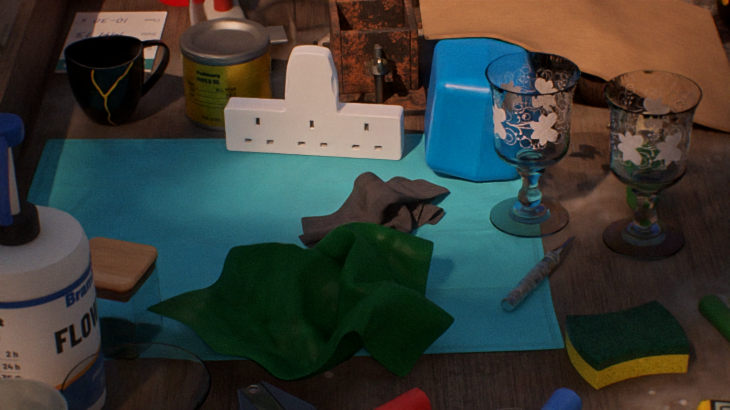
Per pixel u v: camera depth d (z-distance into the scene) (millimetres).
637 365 1463
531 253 1630
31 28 1877
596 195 1716
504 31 1825
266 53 1830
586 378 1464
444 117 1700
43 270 1323
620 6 1964
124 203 1723
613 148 1586
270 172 1766
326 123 1770
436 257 1628
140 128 1853
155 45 1846
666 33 1946
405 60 1874
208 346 1518
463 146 1711
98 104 1825
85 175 1770
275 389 1420
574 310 1553
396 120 1756
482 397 1451
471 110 1691
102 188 1747
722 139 1803
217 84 1815
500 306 1558
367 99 1878
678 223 1670
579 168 1761
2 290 1320
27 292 1324
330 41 1935
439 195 1721
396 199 1644
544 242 1647
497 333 1524
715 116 1819
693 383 1460
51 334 1348
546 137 1600
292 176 1758
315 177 1756
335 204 1712
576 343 1467
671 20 1991
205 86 1820
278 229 1672
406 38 1861
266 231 1672
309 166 1775
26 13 1885
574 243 1644
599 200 1708
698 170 1752
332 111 1762
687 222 1671
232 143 1798
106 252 1497
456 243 1647
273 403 1406
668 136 1553
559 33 1833
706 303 1529
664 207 1694
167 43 2022
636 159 1569
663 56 1882
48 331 1345
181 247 1651
